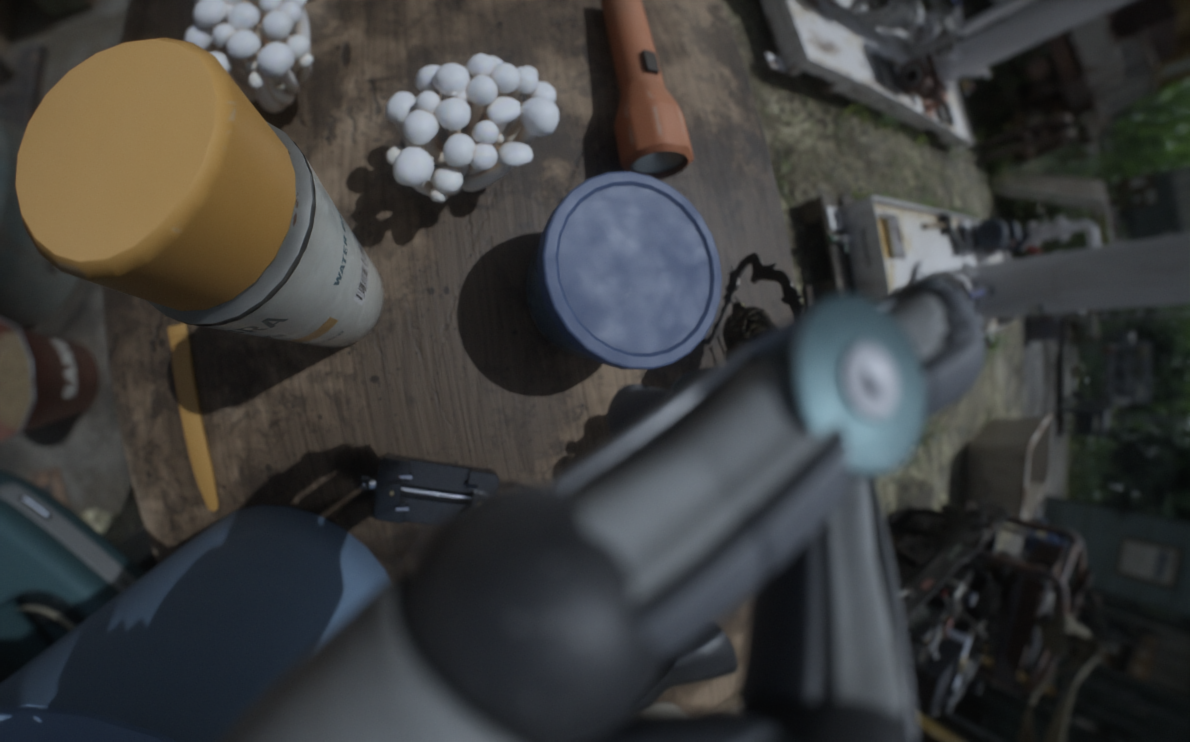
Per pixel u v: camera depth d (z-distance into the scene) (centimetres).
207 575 12.5
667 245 23.2
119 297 17.6
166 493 18.9
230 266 7.3
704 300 24.2
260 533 17.7
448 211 26.3
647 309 22.8
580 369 29.8
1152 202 247.7
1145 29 138.7
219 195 5.8
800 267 153.9
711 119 34.4
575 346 22.3
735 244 35.1
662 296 23.1
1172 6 116.1
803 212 152.0
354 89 23.3
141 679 6.5
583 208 21.3
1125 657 232.3
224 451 20.8
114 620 8.0
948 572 122.6
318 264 11.3
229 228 6.5
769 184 36.9
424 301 25.8
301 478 22.8
